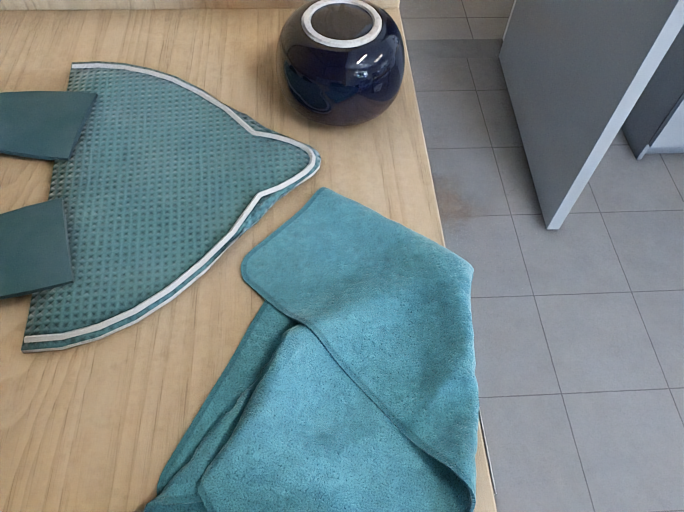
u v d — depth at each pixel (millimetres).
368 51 451
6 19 581
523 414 1480
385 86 472
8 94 503
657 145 1910
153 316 401
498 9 2468
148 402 367
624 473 1406
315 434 350
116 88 518
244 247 436
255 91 533
